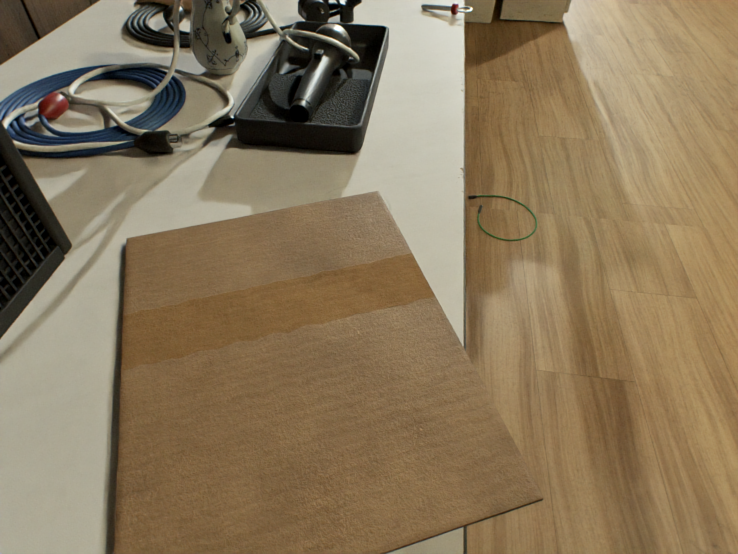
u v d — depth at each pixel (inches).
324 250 15.35
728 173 69.18
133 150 19.59
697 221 61.88
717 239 59.55
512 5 107.03
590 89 86.89
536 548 36.01
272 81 22.53
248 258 15.09
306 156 19.35
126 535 9.66
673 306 52.15
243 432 11.16
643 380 45.87
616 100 84.08
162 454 10.80
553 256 57.37
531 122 78.80
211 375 12.19
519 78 89.81
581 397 44.61
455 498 10.20
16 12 27.26
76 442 11.18
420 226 16.45
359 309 13.71
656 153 72.67
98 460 10.90
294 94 21.66
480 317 51.01
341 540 9.62
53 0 29.76
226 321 13.37
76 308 13.92
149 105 22.16
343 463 10.67
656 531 36.84
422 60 25.64
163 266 14.85
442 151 19.64
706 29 106.83
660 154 72.48
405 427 11.25
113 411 11.72
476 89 86.71
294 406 11.61
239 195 17.59
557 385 45.46
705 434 42.19
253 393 11.85
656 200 64.83
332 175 18.46
